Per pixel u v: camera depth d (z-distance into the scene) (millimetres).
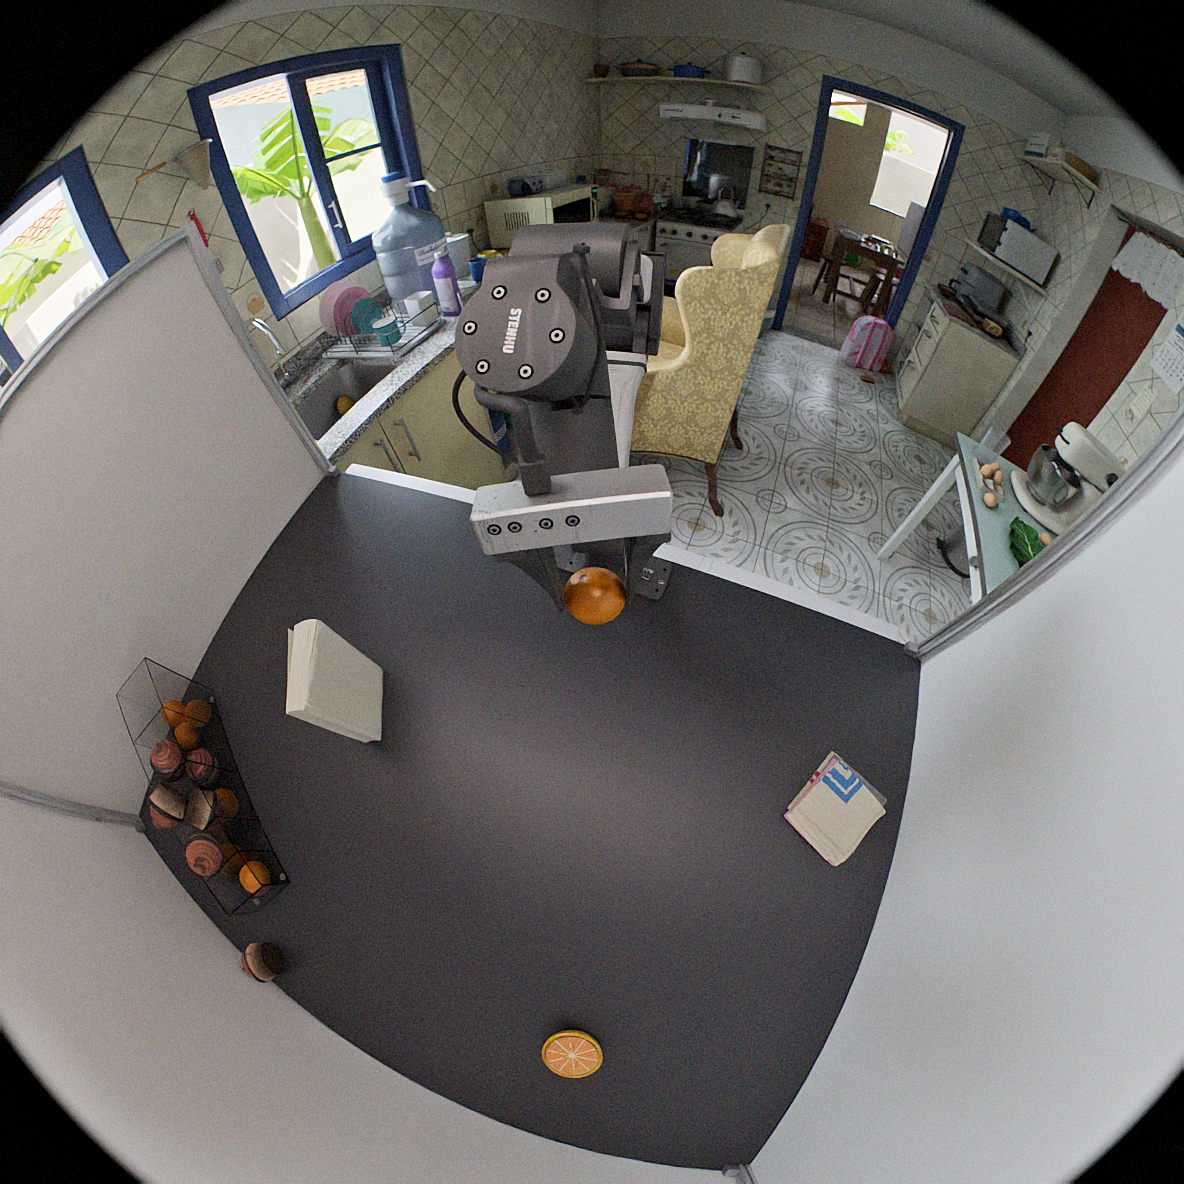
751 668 578
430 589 644
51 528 237
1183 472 110
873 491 1939
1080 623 252
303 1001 352
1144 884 88
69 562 282
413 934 422
